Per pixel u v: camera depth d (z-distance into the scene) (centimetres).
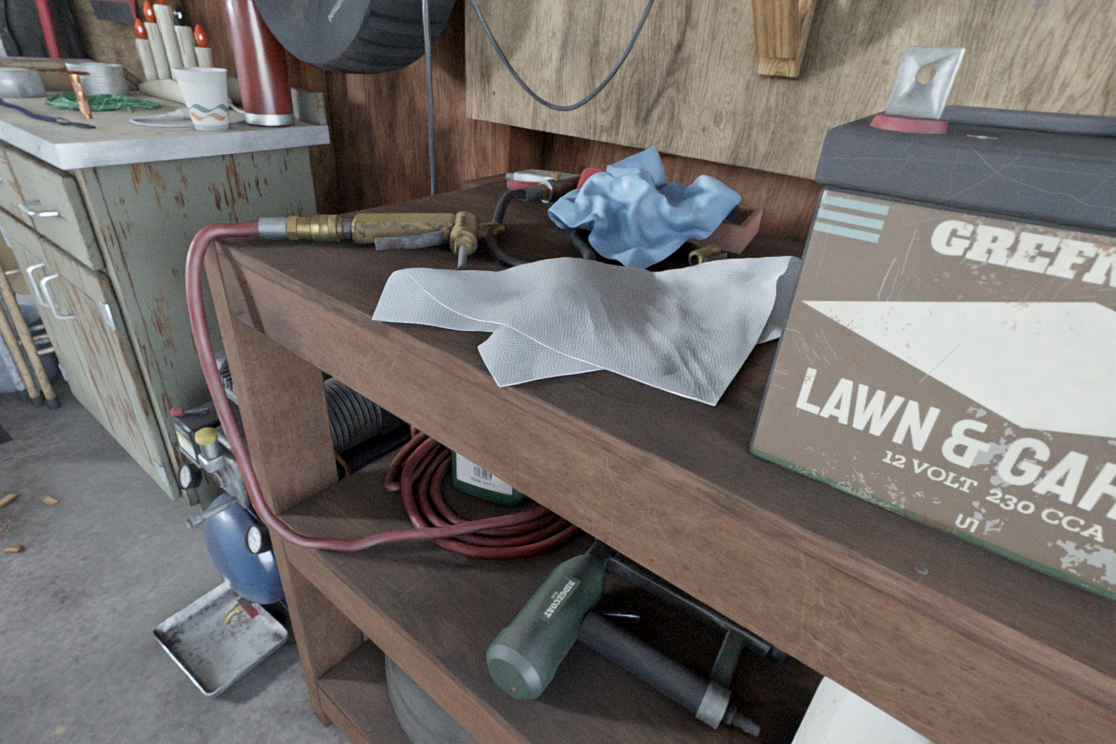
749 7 61.7
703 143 69.8
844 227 23.5
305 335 49.2
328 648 87.2
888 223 22.5
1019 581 23.7
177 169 100.2
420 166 117.3
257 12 102.1
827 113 60.6
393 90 114.5
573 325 40.6
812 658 27.8
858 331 24.6
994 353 22.1
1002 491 23.7
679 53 67.9
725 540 28.6
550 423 33.8
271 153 111.5
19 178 107.3
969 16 51.4
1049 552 23.5
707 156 70.1
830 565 25.6
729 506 27.8
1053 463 22.3
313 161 130.6
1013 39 50.2
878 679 26.0
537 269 46.4
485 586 63.7
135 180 96.0
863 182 22.3
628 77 72.8
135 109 120.3
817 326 25.6
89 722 93.2
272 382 64.3
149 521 130.0
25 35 168.0
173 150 97.6
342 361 46.7
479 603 61.8
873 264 23.4
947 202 21.0
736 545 28.3
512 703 52.7
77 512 131.2
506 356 37.1
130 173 95.2
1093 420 21.1
